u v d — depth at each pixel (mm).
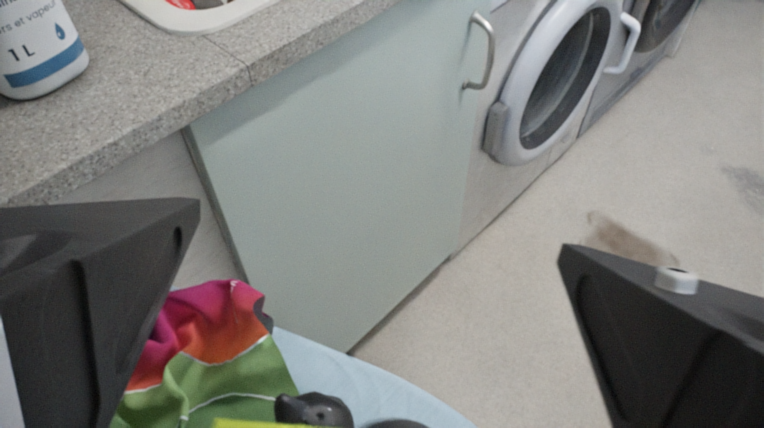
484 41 918
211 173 620
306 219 811
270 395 355
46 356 58
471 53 908
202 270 731
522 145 1280
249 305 337
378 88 768
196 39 584
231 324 370
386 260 1100
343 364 378
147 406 338
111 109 514
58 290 60
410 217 1075
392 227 1039
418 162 976
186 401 335
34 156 477
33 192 460
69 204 91
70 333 64
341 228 900
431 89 875
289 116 664
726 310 79
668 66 2002
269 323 380
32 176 462
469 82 938
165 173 598
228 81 548
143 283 84
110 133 494
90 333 68
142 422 344
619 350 92
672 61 2020
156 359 350
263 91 611
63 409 65
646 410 81
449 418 354
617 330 92
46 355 58
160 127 518
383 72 757
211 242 714
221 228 714
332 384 369
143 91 530
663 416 77
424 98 874
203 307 363
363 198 901
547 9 1099
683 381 74
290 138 687
